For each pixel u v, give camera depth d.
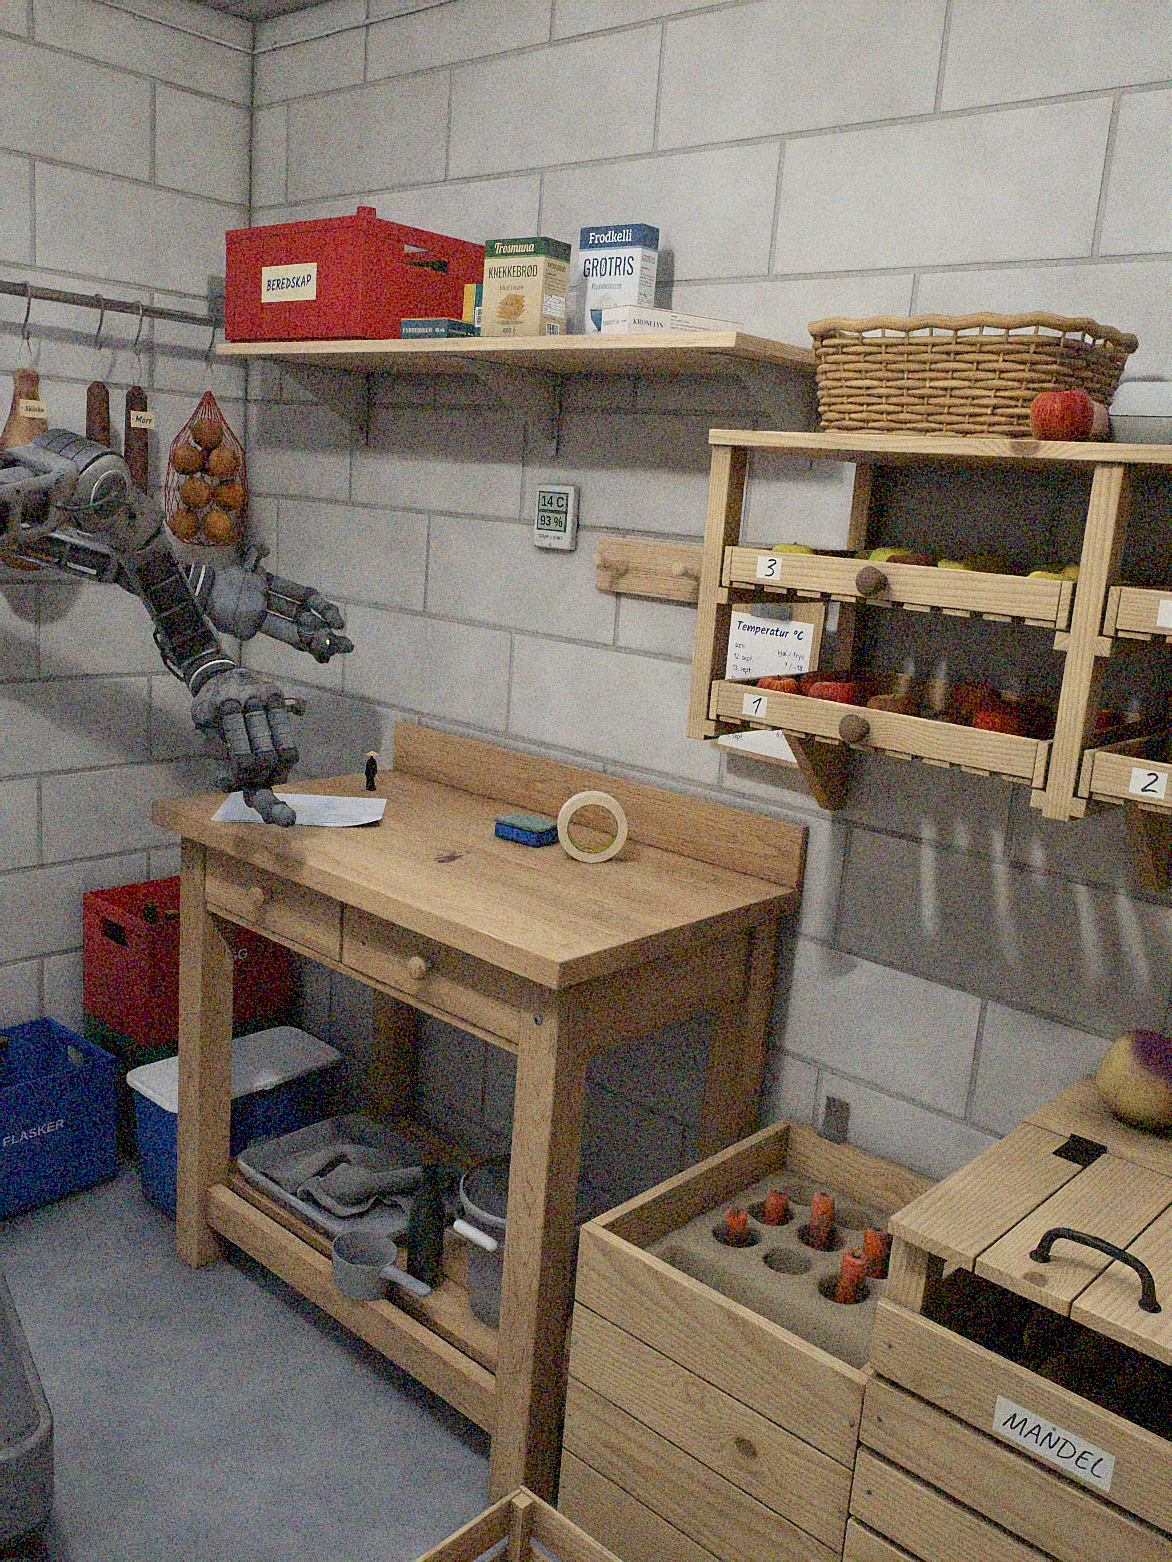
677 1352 1.694
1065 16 1.685
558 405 2.322
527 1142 1.812
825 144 1.929
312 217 2.724
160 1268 2.455
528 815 2.271
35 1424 1.645
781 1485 1.603
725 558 1.660
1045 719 1.673
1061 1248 1.366
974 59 1.769
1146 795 1.343
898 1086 2.014
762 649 2.025
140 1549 1.821
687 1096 2.298
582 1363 1.814
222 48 2.745
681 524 2.176
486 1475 2.006
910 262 1.860
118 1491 1.920
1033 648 1.800
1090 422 1.394
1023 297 1.759
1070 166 1.700
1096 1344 1.570
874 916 2.010
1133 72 1.638
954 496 1.853
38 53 2.480
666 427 2.176
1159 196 1.633
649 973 1.901
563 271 2.027
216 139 2.774
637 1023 1.903
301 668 2.913
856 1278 1.791
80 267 2.616
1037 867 1.832
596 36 2.191
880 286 1.895
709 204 2.074
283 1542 1.851
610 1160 2.438
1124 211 1.662
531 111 2.298
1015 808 1.845
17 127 2.478
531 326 2.016
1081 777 1.387
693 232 2.099
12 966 2.798
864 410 1.601
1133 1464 1.261
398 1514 1.917
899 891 1.977
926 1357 1.401
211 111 2.754
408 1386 2.189
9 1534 1.613
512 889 1.963
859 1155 2.048
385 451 2.649
